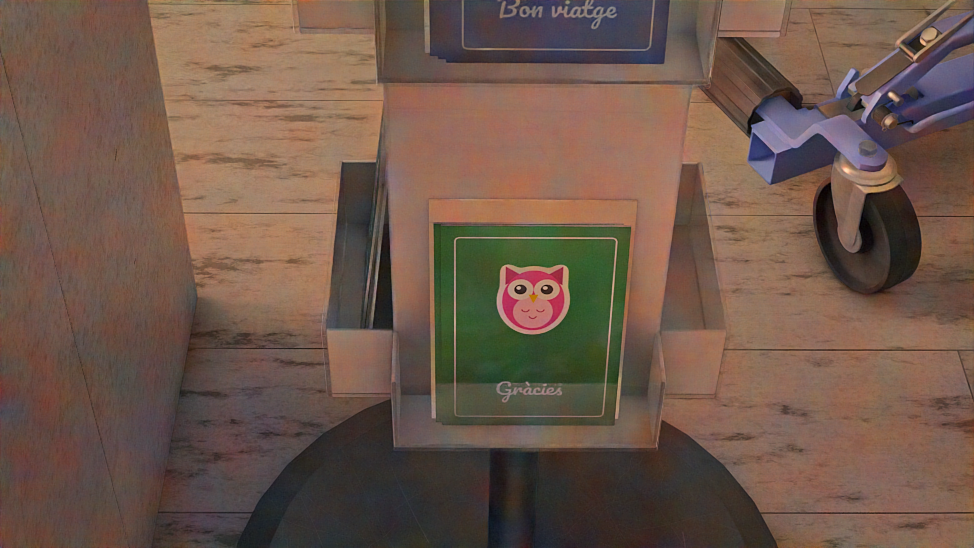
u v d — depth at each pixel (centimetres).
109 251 110.1
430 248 83.2
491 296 84.8
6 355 85.2
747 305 147.0
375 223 86.0
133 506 118.3
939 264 151.6
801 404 137.7
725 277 149.8
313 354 141.5
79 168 101.3
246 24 180.5
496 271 83.8
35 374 91.0
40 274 92.1
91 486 104.9
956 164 163.1
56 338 95.7
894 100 151.9
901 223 139.9
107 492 109.6
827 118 153.7
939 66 160.1
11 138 86.0
